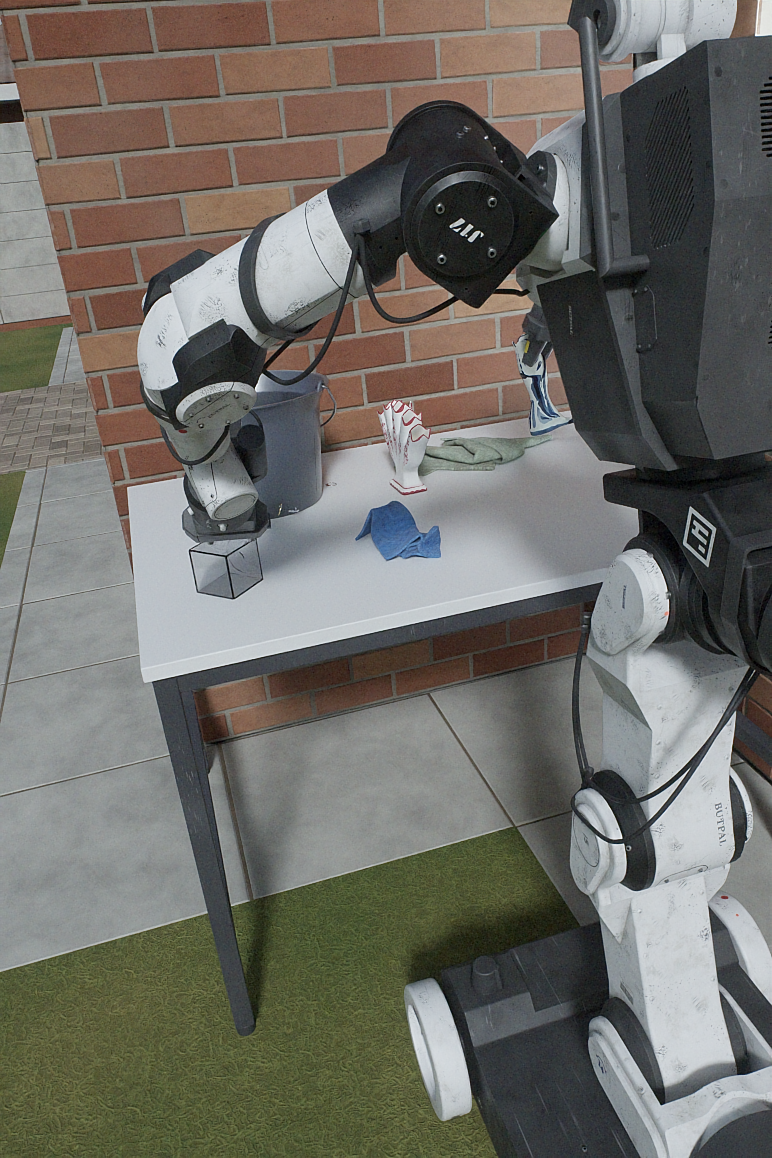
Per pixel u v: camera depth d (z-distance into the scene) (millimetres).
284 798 2146
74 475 4713
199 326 761
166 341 810
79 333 1882
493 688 2495
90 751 2397
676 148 629
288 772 2237
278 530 1631
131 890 1911
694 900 1099
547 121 1979
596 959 1414
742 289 636
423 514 1638
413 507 1675
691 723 951
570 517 1561
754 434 697
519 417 2250
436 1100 1345
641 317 715
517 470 1811
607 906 1074
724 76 584
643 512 913
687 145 617
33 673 2815
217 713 2348
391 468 1896
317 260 729
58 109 1712
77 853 2033
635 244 704
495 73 1912
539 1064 1285
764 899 1733
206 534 1241
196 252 780
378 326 2054
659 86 634
